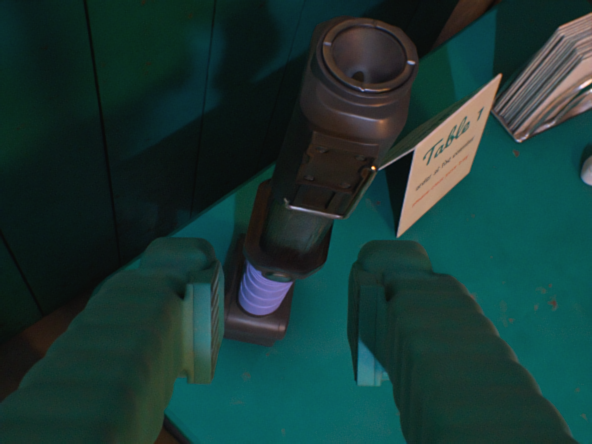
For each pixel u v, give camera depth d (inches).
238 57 37.20
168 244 10.53
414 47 11.55
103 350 7.44
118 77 31.16
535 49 29.48
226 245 23.92
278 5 35.58
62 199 37.05
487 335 7.96
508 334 24.27
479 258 25.25
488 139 27.36
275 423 21.86
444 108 27.61
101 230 43.89
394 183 25.93
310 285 23.83
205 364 9.79
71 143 33.06
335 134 10.85
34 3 24.20
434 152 22.18
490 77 28.56
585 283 25.52
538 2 30.52
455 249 25.24
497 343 7.73
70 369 6.88
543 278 25.33
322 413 22.21
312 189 12.61
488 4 61.66
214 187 51.35
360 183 11.75
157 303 9.06
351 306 10.83
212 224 24.15
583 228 26.42
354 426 22.21
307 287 23.79
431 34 56.47
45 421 5.89
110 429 5.90
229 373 22.24
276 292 19.09
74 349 7.46
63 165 34.23
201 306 9.62
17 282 41.98
